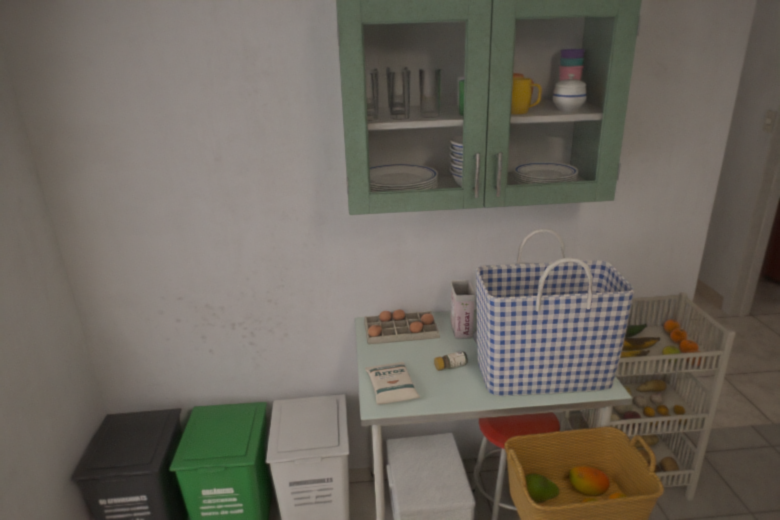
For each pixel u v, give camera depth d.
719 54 1.876
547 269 1.496
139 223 1.935
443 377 1.782
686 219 2.109
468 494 1.970
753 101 3.233
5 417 1.593
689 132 1.975
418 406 1.654
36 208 1.817
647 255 2.156
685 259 2.177
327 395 2.286
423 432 2.405
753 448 2.494
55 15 1.663
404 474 2.063
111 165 1.850
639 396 2.229
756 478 2.337
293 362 2.210
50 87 1.740
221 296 2.071
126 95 1.768
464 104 1.550
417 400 1.680
